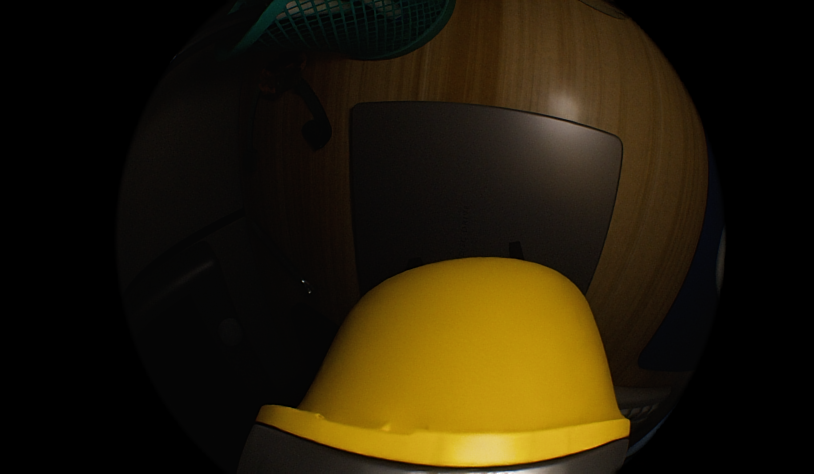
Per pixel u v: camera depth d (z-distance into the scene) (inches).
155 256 6.24
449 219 5.27
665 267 3.65
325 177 7.19
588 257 4.17
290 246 9.50
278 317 13.42
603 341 5.07
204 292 2.77
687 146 2.34
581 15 2.49
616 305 4.63
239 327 3.40
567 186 3.94
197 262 2.67
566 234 4.25
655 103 2.57
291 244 9.40
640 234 3.87
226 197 9.96
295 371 17.08
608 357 5.11
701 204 2.49
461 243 5.36
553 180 4.03
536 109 4.12
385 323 2.04
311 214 8.11
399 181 5.46
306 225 8.46
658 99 2.45
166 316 2.01
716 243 2.05
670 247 3.46
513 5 3.17
